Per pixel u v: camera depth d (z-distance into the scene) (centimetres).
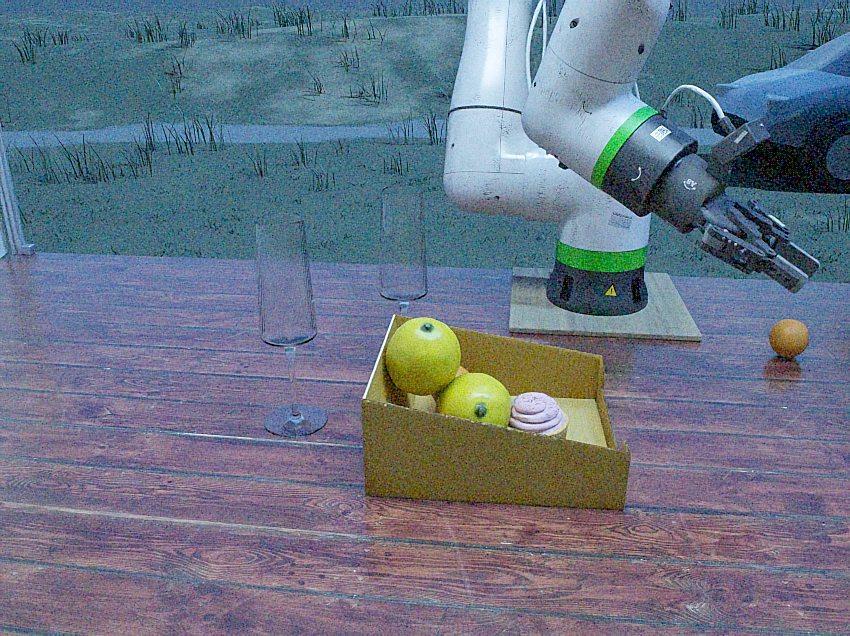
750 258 69.8
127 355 95.1
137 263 131.3
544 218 105.4
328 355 95.1
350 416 80.5
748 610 53.5
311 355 95.1
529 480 64.6
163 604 54.3
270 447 74.7
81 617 53.0
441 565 58.4
